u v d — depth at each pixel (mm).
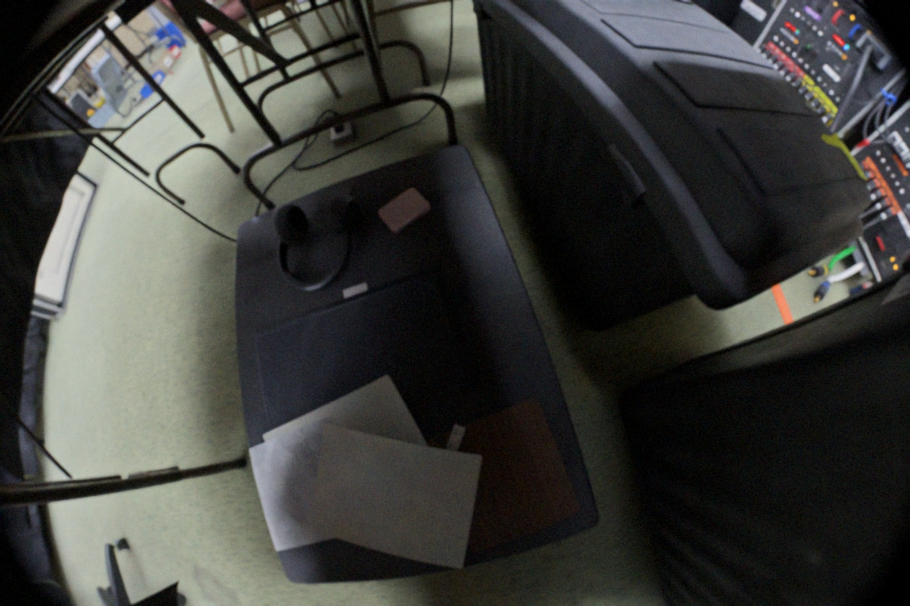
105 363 713
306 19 1311
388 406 468
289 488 441
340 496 435
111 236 911
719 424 271
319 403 476
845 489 94
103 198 1040
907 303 74
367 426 464
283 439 461
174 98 1249
